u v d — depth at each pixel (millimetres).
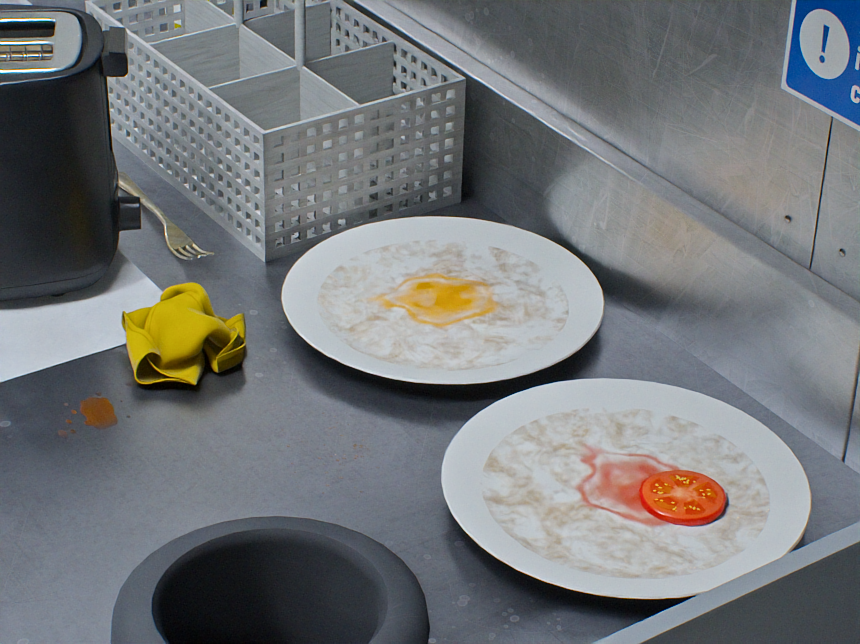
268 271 1773
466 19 1869
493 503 1482
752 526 1468
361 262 1773
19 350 1654
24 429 1562
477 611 1393
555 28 1755
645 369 1657
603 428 1571
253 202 1773
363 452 1548
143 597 1364
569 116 1773
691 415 1578
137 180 1909
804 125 1521
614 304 1742
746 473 1523
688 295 1660
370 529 1467
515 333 1684
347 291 1734
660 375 1650
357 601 1423
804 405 1574
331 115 1754
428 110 1816
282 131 1732
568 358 1668
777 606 1223
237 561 1433
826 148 1507
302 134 1746
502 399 1579
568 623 1385
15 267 1678
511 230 1809
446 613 1391
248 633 1470
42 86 1607
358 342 1665
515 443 1548
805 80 1505
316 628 1465
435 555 1444
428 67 1864
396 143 1812
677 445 1554
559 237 1796
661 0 1622
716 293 1628
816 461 1554
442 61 1878
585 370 1653
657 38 1640
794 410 1586
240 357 1635
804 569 1228
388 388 1623
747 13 1540
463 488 1486
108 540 1449
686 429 1569
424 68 1908
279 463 1533
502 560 1411
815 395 1559
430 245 1800
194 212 1860
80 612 1381
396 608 1361
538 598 1407
